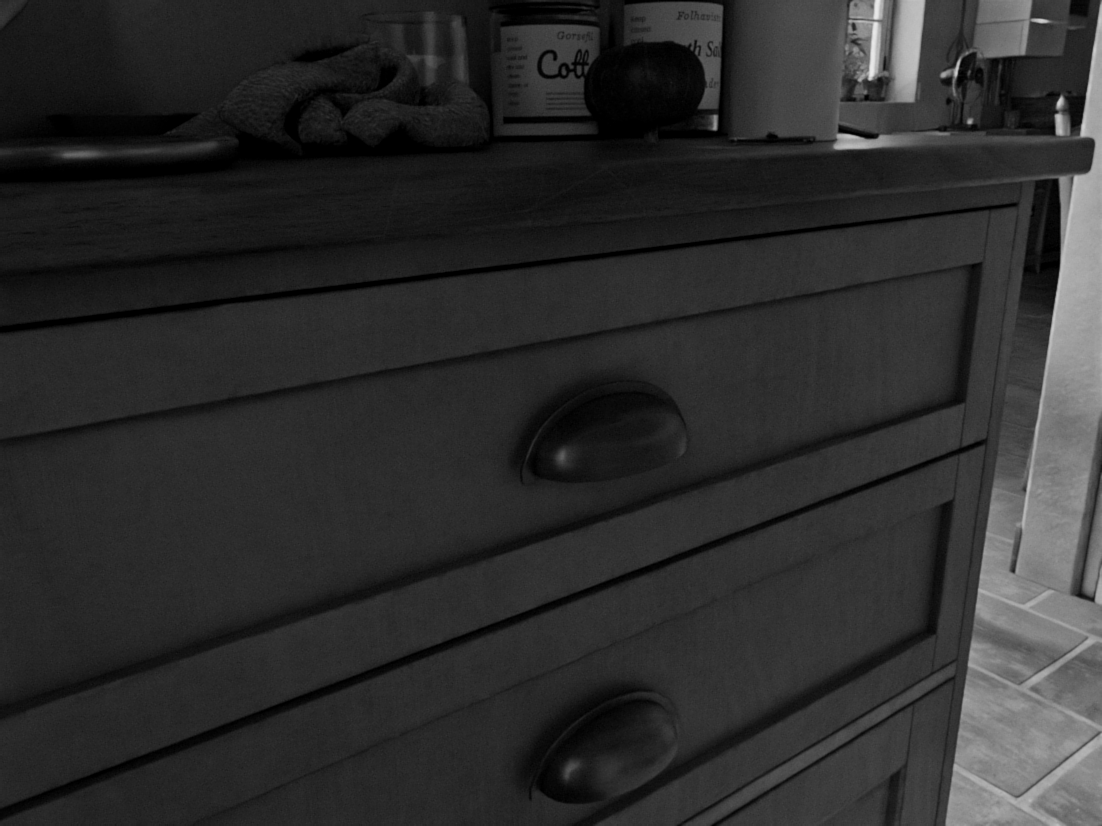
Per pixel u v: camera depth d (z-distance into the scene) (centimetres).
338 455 37.9
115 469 32.8
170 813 36.4
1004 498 224.5
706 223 46.0
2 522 31.1
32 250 26.3
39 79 57.3
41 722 32.6
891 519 62.6
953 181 52.1
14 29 56.0
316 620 38.2
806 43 55.9
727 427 51.6
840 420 57.8
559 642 46.8
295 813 40.8
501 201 35.0
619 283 43.5
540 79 67.6
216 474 35.0
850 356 56.8
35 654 32.7
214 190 28.9
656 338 46.8
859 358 57.4
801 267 50.9
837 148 47.1
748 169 42.3
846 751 66.4
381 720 41.4
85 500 32.5
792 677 61.5
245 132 43.8
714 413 50.7
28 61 56.8
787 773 62.6
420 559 41.5
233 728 37.4
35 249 26.3
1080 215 164.3
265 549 36.9
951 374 64.2
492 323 39.8
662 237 44.5
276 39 65.0
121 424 32.6
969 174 52.9
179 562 35.0
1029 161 56.3
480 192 34.4
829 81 57.2
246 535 36.3
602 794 47.7
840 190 46.5
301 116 46.1
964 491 67.5
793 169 44.1
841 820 69.7
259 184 29.7
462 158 42.4
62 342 30.1
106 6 58.5
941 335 62.3
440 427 40.4
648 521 48.5
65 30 57.5
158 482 33.8
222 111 43.5
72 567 32.7
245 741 37.6
